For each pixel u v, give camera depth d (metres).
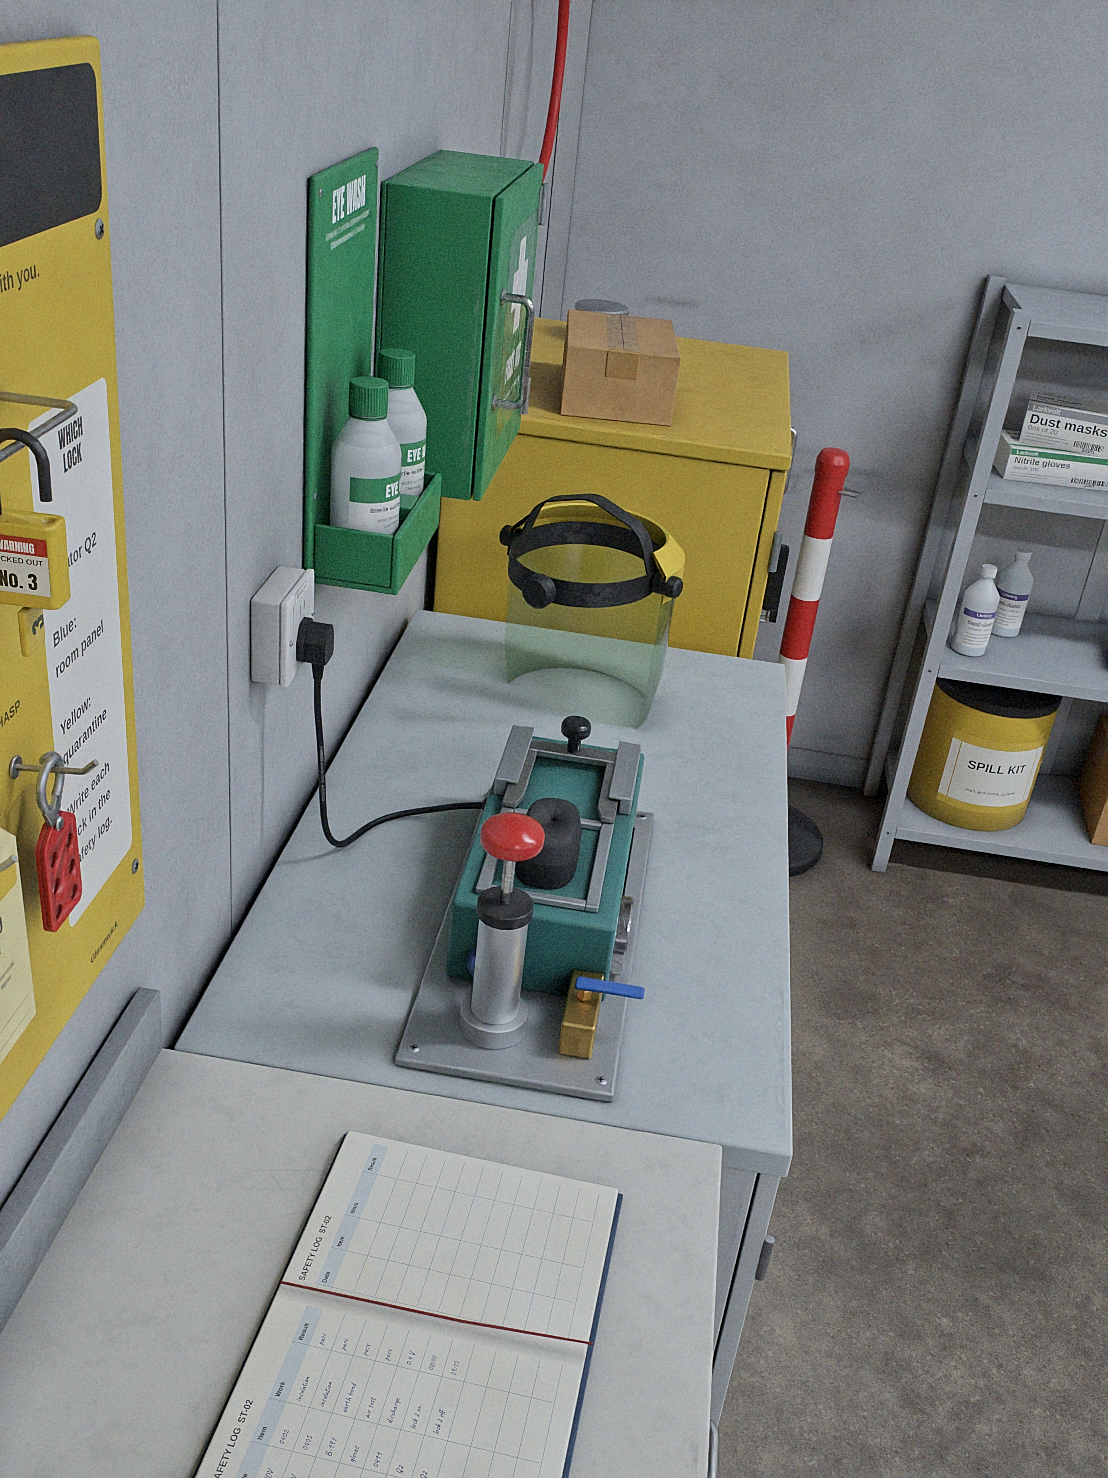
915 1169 2.382
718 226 2.900
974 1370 2.048
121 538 0.924
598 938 1.264
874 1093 2.533
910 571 3.199
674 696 1.872
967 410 2.972
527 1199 1.036
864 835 3.287
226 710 1.252
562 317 3.030
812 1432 1.935
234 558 1.208
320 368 1.349
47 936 0.904
